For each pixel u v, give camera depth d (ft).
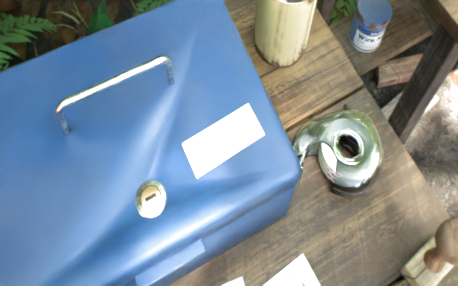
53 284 1.078
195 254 1.171
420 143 4.522
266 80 1.672
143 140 1.240
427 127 4.598
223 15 1.428
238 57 1.362
